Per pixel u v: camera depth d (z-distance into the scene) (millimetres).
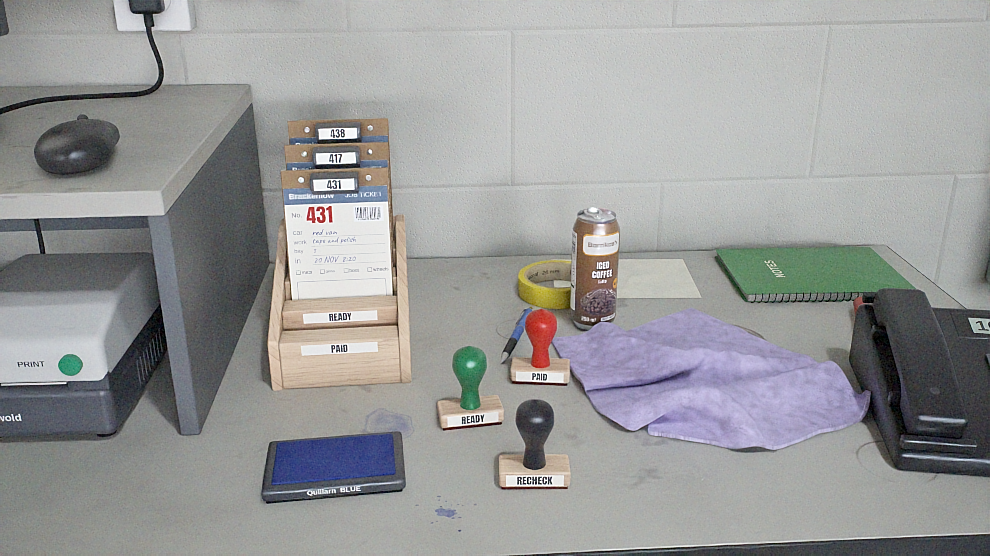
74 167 794
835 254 1251
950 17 1210
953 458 805
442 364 996
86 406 844
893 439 826
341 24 1158
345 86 1187
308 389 948
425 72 1188
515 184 1254
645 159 1253
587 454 840
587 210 1053
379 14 1157
